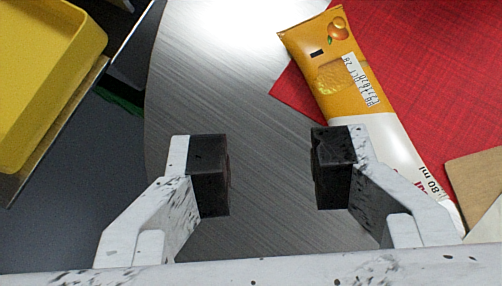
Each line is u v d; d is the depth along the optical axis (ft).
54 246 3.997
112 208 4.031
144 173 4.085
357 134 0.384
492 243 0.267
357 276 0.250
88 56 1.615
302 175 1.290
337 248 1.226
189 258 1.263
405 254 0.262
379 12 1.394
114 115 4.272
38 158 1.600
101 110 4.301
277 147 1.320
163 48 1.450
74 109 1.636
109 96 3.527
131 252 0.299
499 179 1.211
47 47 1.707
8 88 1.678
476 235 1.180
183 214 0.365
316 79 1.270
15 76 1.688
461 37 1.342
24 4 1.771
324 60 1.279
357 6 1.408
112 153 4.171
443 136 1.270
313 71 1.276
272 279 0.251
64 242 3.996
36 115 1.522
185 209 0.365
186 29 1.459
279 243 1.247
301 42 1.317
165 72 1.426
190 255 1.265
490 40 1.330
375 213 0.356
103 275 0.261
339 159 0.362
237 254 1.251
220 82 1.396
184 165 0.365
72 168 4.176
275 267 0.259
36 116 1.524
